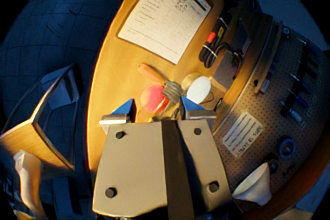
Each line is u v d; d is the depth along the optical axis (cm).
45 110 80.5
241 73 57.4
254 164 48.0
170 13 23.5
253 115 52.4
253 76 51.8
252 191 19.5
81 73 88.1
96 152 43.7
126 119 10.0
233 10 28.6
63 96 70.6
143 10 20.2
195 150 7.2
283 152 34.6
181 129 8.6
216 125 71.0
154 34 26.5
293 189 17.8
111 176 5.8
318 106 15.4
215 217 45.1
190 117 10.2
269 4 24.5
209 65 41.9
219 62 46.3
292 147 29.1
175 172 5.6
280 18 23.6
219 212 48.8
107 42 22.4
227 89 62.2
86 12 51.9
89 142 38.5
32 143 20.4
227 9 25.5
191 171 6.2
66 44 61.2
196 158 6.8
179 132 8.4
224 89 59.9
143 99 37.2
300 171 21.0
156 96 36.2
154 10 21.3
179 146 7.1
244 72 55.7
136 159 6.8
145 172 6.1
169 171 5.7
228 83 57.3
